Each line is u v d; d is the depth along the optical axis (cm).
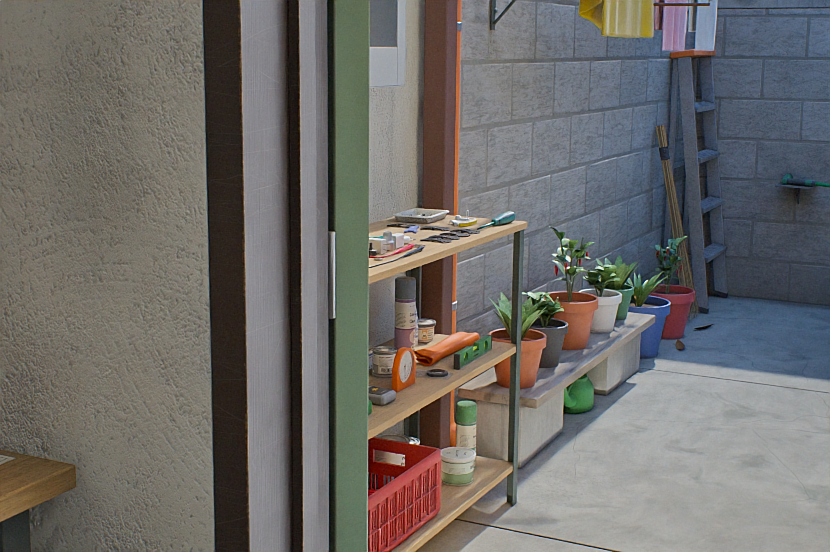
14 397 124.4
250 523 113.8
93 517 122.2
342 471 128.2
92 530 122.6
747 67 600.0
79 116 114.3
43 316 120.7
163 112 109.8
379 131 316.6
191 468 115.4
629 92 515.8
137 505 119.3
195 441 114.6
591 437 394.9
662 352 505.8
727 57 603.7
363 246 124.4
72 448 121.9
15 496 112.3
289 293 116.0
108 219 114.8
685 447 386.3
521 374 366.1
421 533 285.9
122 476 119.6
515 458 333.3
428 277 340.8
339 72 120.0
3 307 122.9
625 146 518.4
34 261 120.0
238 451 112.5
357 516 129.9
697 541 313.1
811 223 599.1
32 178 118.2
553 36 426.2
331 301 123.0
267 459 115.4
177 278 112.3
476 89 370.6
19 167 118.7
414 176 337.7
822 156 591.4
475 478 322.4
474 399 393.3
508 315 373.1
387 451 300.5
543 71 421.1
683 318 527.4
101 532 122.1
